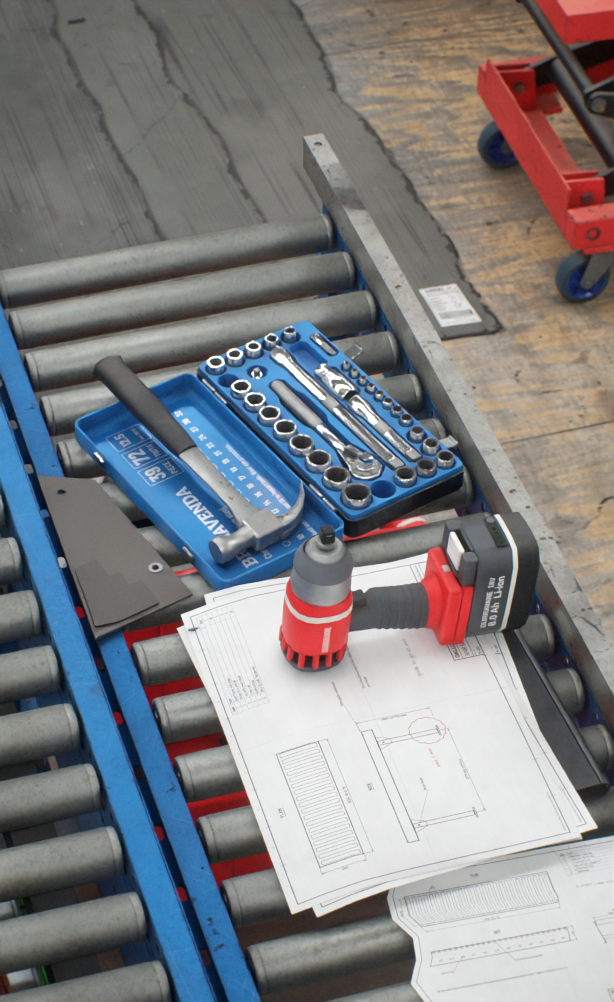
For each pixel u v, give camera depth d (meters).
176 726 2.619
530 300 4.410
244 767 2.546
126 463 2.891
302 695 2.601
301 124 4.795
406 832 2.467
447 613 2.610
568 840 2.464
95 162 4.682
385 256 3.126
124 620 2.707
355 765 2.530
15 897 2.397
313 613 2.553
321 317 3.112
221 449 2.909
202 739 3.640
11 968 2.328
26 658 2.586
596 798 2.536
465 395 2.932
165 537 2.811
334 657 2.619
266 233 3.228
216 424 2.942
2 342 3.068
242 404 2.921
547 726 2.577
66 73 4.904
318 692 2.603
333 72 4.936
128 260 3.185
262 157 4.712
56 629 2.625
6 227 4.535
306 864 2.449
